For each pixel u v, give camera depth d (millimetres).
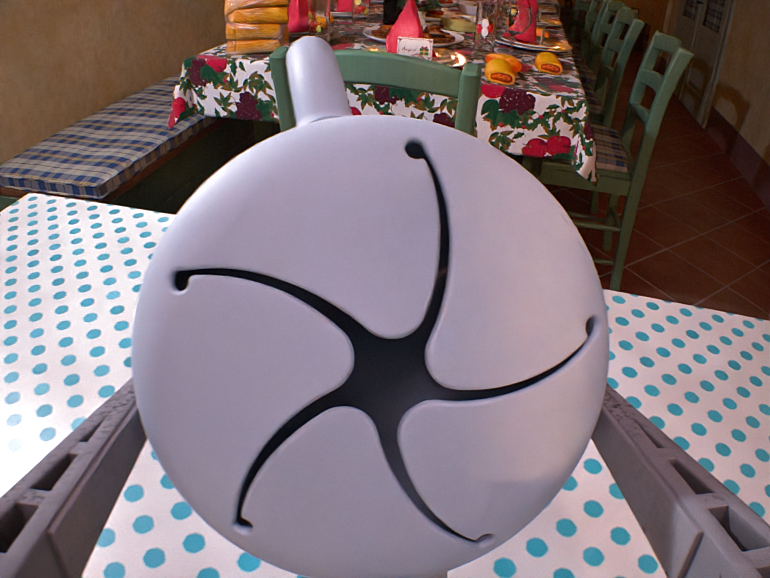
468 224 88
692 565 70
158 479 395
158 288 87
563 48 1644
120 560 336
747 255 2223
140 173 1474
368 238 86
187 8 2267
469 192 89
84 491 73
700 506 73
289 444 86
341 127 89
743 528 69
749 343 570
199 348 86
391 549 93
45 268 613
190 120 1696
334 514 90
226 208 86
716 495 76
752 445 446
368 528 91
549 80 1312
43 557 61
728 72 3396
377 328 85
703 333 581
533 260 91
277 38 1371
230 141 2022
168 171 1659
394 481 90
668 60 4888
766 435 456
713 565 65
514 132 1250
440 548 94
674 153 3243
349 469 88
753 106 2957
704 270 2088
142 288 90
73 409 442
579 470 426
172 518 369
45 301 561
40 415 431
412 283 87
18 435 410
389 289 86
